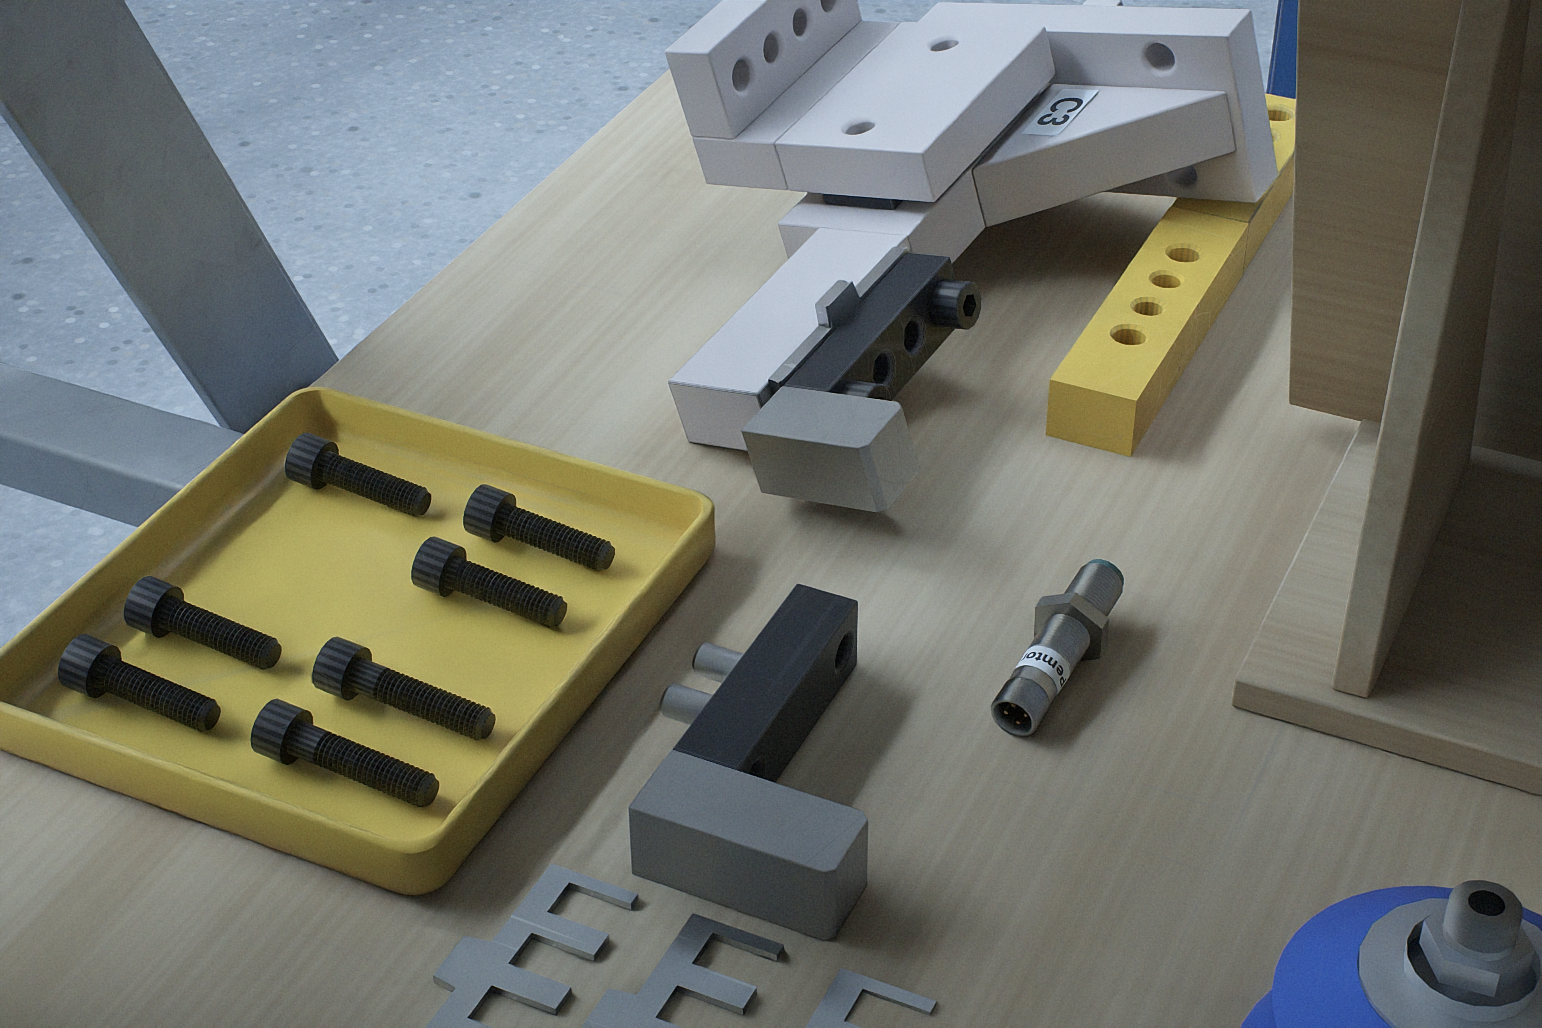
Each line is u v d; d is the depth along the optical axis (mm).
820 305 631
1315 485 629
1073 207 747
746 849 496
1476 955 434
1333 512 605
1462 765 540
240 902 511
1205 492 627
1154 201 750
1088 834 526
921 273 645
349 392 666
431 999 489
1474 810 532
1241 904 509
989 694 563
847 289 636
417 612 584
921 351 643
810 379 616
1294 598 577
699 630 583
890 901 510
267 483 626
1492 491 612
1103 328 657
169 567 597
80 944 501
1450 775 541
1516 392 603
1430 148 543
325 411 641
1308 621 570
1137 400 630
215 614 568
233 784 516
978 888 513
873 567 602
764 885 499
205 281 668
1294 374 634
